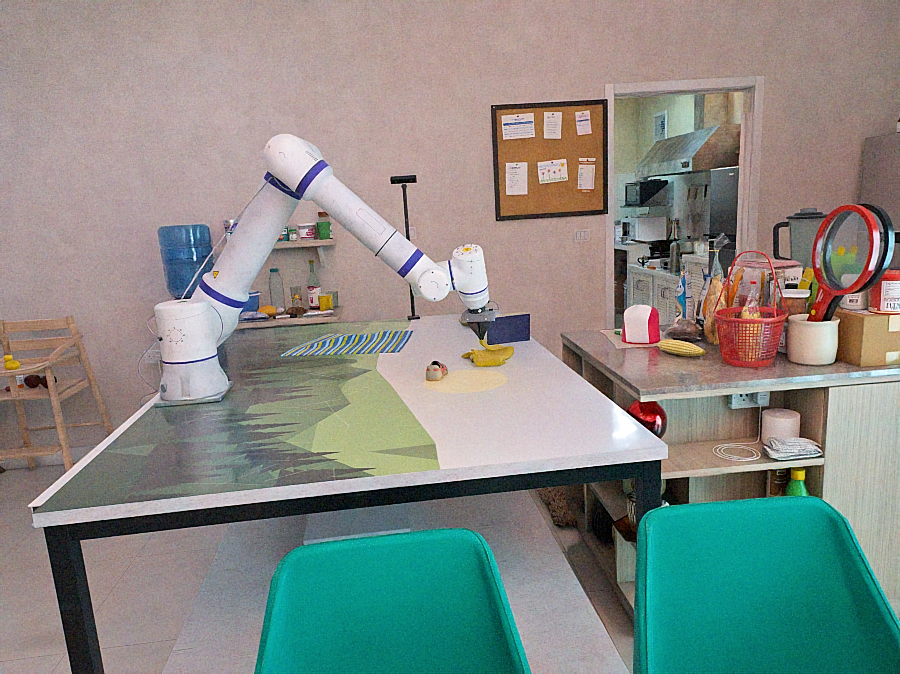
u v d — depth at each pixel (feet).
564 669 5.342
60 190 11.769
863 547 6.514
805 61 12.586
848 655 3.693
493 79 12.092
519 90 12.177
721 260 15.500
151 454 5.011
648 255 22.795
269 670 3.276
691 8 12.180
